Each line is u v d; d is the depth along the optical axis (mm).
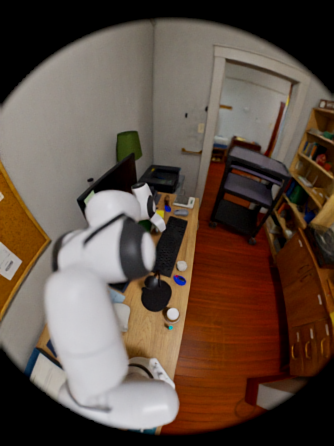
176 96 1212
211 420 503
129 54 601
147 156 1604
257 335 1020
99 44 355
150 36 676
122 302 599
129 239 212
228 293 1348
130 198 341
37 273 459
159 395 152
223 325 1121
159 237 887
